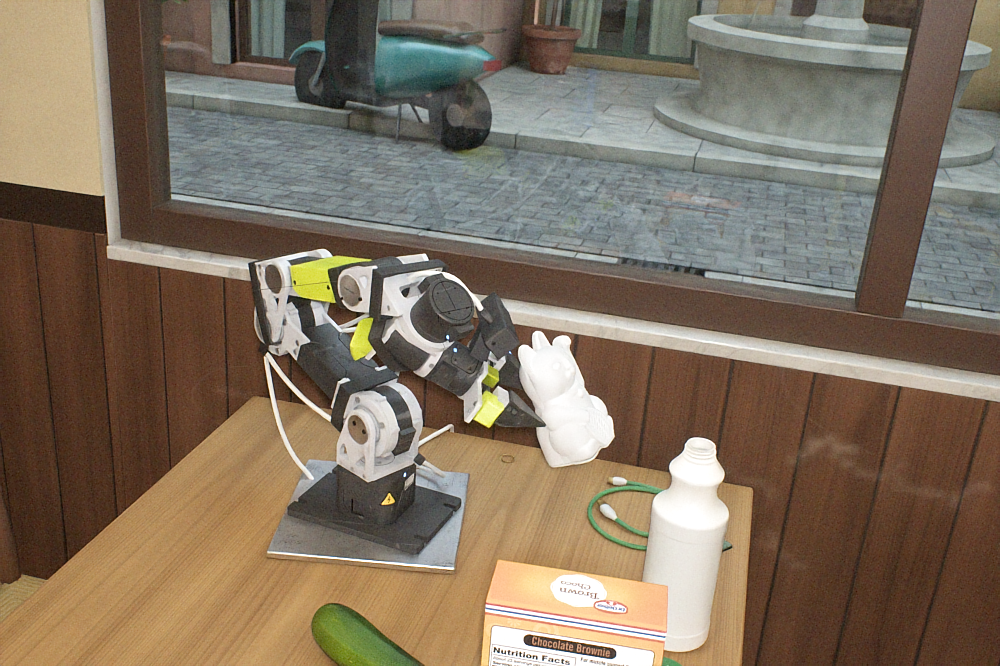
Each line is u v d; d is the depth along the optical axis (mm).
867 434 1439
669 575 1083
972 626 1503
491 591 891
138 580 1166
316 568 1209
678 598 1088
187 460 1411
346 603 1154
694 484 1048
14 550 1585
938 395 1396
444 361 1169
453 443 1506
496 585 899
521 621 883
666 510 1072
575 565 1250
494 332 1135
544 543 1288
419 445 1486
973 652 1518
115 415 1759
